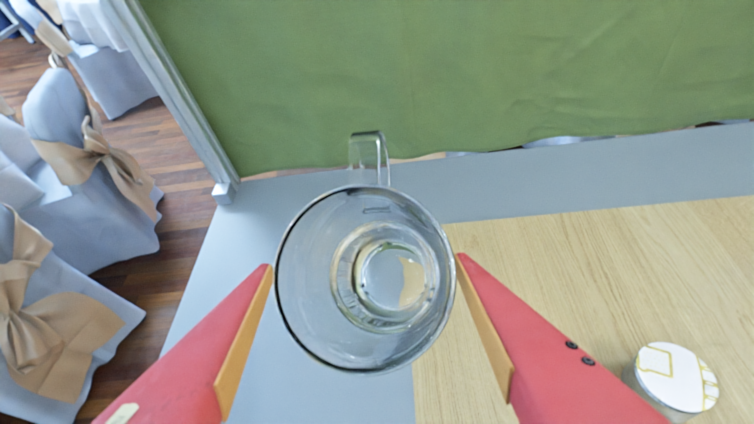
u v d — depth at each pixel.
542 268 0.496
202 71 0.568
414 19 0.512
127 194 1.677
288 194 0.670
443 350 0.444
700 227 0.503
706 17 0.503
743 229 0.492
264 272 0.162
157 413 0.097
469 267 0.158
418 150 0.672
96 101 3.085
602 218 0.535
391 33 0.520
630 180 0.575
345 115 0.626
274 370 0.460
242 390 0.450
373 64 0.559
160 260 1.813
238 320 0.132
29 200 1.480
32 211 1.496
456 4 0.496
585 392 0.097
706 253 0.477
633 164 0.596
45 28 2.339
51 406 1.279
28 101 1.330
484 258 0.519
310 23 0.516
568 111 0.625
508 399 0.112
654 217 0.523
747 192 0.531
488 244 0.534
